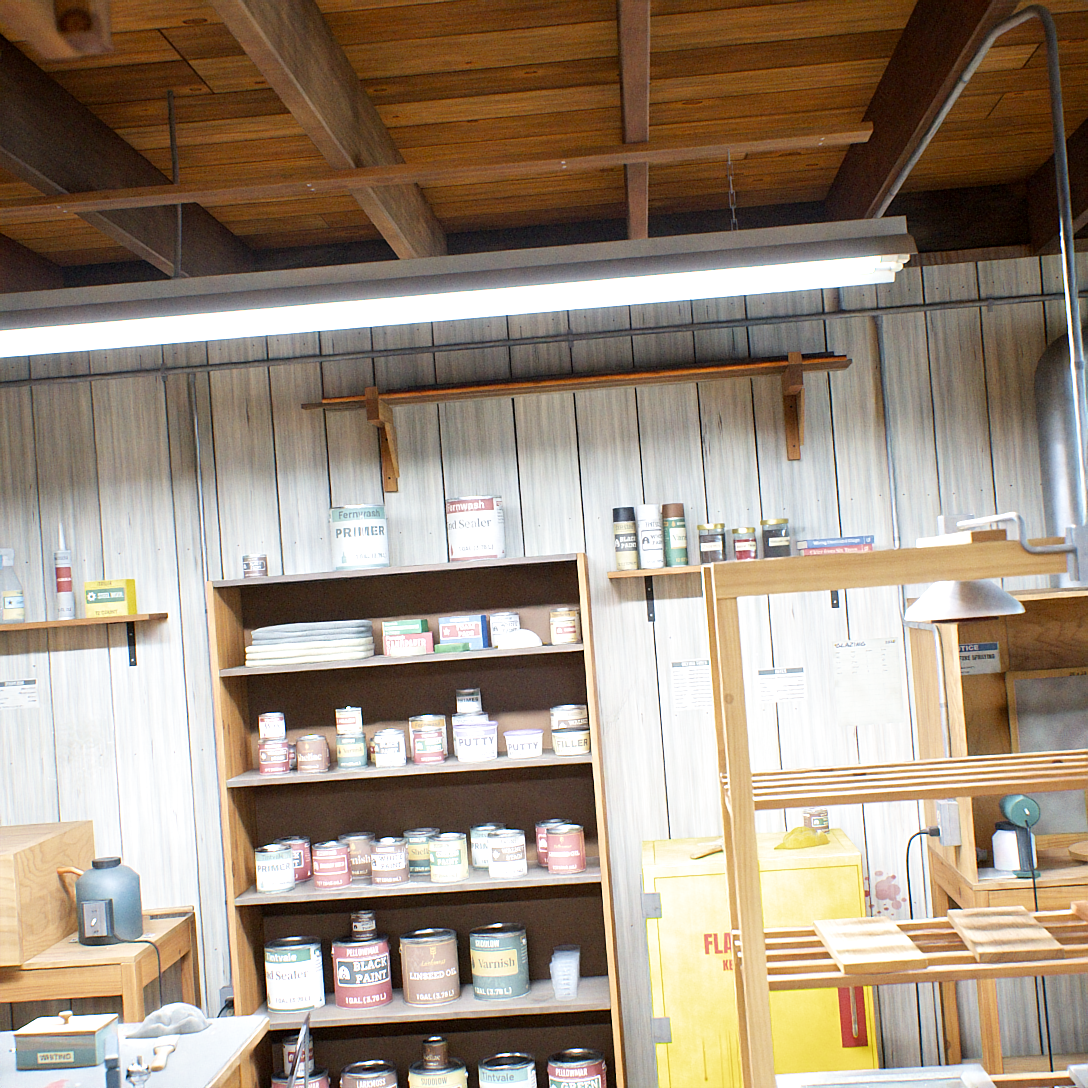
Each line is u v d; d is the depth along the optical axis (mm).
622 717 5146
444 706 5154
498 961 4887
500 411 5192
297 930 5165
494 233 5230
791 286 3617
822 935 3041
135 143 4019
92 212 3700
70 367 5278
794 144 3488
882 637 5104
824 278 3605
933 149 4653
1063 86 4130
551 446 5180
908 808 5087
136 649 5244
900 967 2797
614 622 5155
